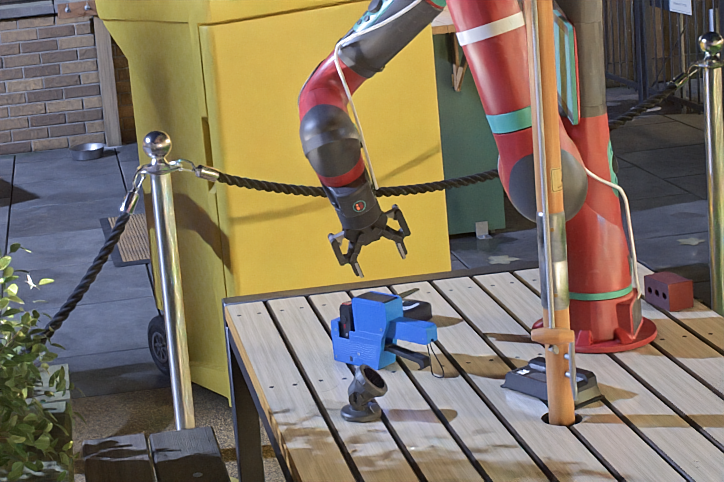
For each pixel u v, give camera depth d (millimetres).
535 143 2137
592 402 2261
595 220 2484
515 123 2282
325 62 2578
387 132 4500
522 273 2955
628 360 2423
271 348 2660
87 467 2961
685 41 9070
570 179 2296
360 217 2542
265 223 4302
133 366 4882
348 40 2530
